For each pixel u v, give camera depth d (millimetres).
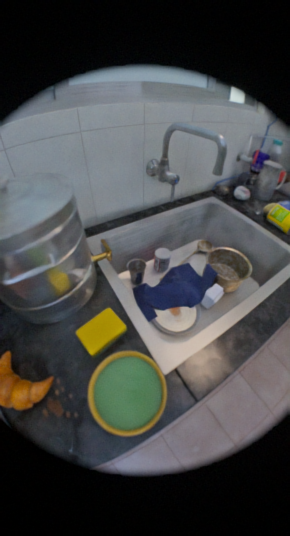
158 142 567
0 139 345
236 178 911
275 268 637
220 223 800
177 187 746
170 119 530
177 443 826
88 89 403
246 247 726
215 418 901
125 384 309
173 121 539
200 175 766
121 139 503
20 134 365
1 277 268
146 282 736
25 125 357
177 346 374
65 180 328
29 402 271
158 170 575
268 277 672
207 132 374
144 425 266
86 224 638
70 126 413
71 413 290
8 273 254
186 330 596
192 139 621
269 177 735
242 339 382
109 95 436
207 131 374
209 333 392
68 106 408
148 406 285
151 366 329
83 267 381
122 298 451
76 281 371
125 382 311
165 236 769
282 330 1237
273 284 481
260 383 1010
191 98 548
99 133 461
